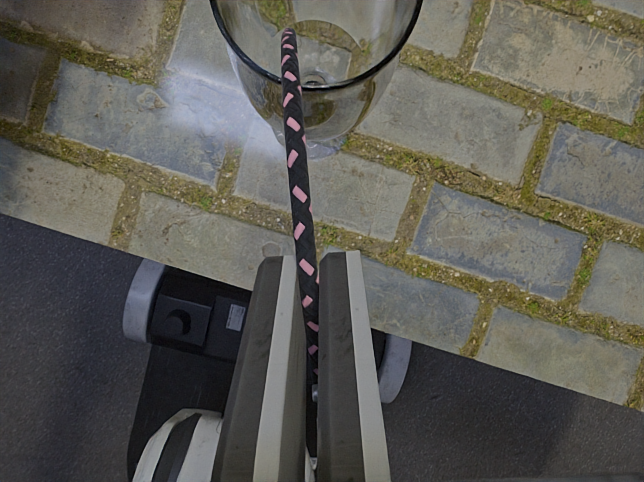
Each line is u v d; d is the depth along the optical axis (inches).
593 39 12.71
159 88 12.58
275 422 2.51
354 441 2.37
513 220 13.24
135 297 36.13
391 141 12.90
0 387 44.75
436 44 12.62
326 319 3.28
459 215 13.19
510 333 13.64
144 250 13.08
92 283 43.79
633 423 46.81
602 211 13.28
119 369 44.83
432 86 12.75
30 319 44.04
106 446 45.71
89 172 12.79
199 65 12.54
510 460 46.95
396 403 45.93
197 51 12.49
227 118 12.72
